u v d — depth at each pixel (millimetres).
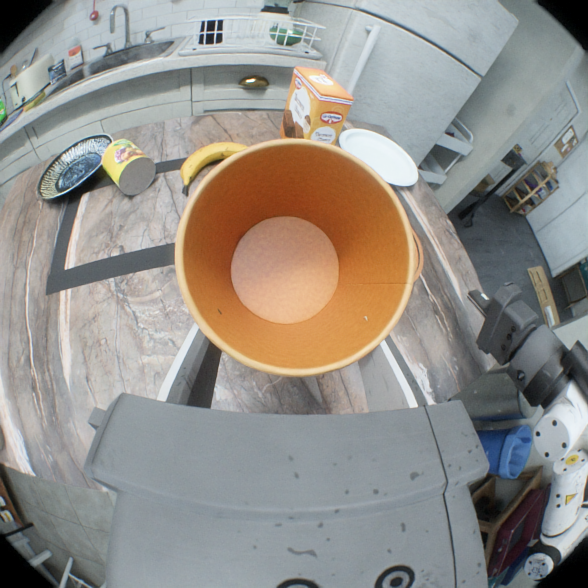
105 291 288
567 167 1470
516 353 204
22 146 345
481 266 1669
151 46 498
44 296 252
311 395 303
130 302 293
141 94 492
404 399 68
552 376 147
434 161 1290
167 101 557
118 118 529
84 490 569
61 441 185
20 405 173
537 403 163
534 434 142
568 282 2233
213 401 274
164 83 492
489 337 270
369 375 100
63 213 309
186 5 408
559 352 152
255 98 653
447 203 1352
